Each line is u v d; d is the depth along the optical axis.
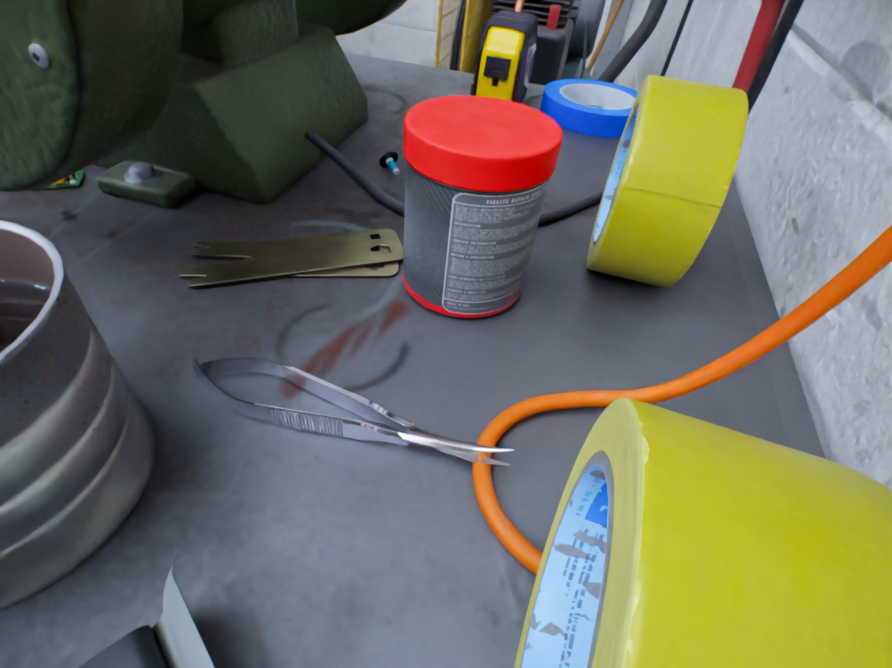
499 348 0.258
